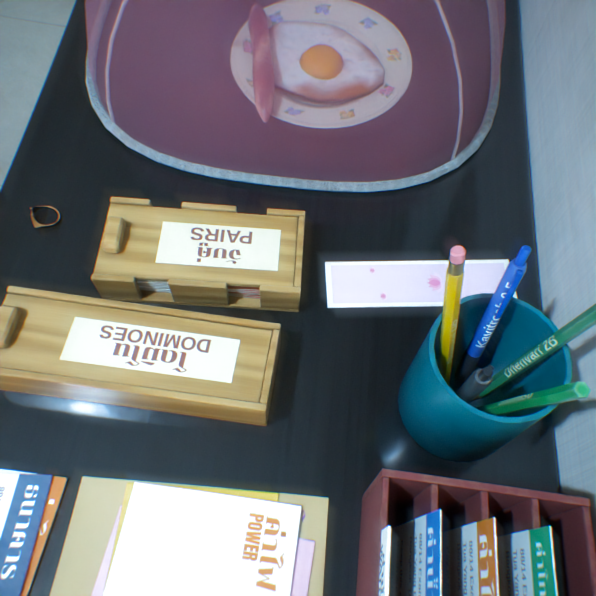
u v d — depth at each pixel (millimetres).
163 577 360
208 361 394
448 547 340
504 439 354
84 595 358
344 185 499
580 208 429
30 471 390
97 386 381
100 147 516
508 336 383
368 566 326
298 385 425
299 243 442
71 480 389
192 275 428
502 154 533
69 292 450
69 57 562
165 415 410
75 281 455
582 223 423
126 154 514
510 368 368
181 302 447
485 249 486
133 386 382
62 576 362
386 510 307
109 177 501
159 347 397
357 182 501
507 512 344
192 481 391
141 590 357
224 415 399
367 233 488
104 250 429
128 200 453
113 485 387
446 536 346
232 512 378
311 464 400
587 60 452
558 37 516
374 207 501
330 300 457
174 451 400
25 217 479
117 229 431
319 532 379
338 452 404
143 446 400
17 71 1709
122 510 378
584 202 424
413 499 354
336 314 452
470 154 523
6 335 387
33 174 499
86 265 462
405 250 482
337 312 453
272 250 441
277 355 418
